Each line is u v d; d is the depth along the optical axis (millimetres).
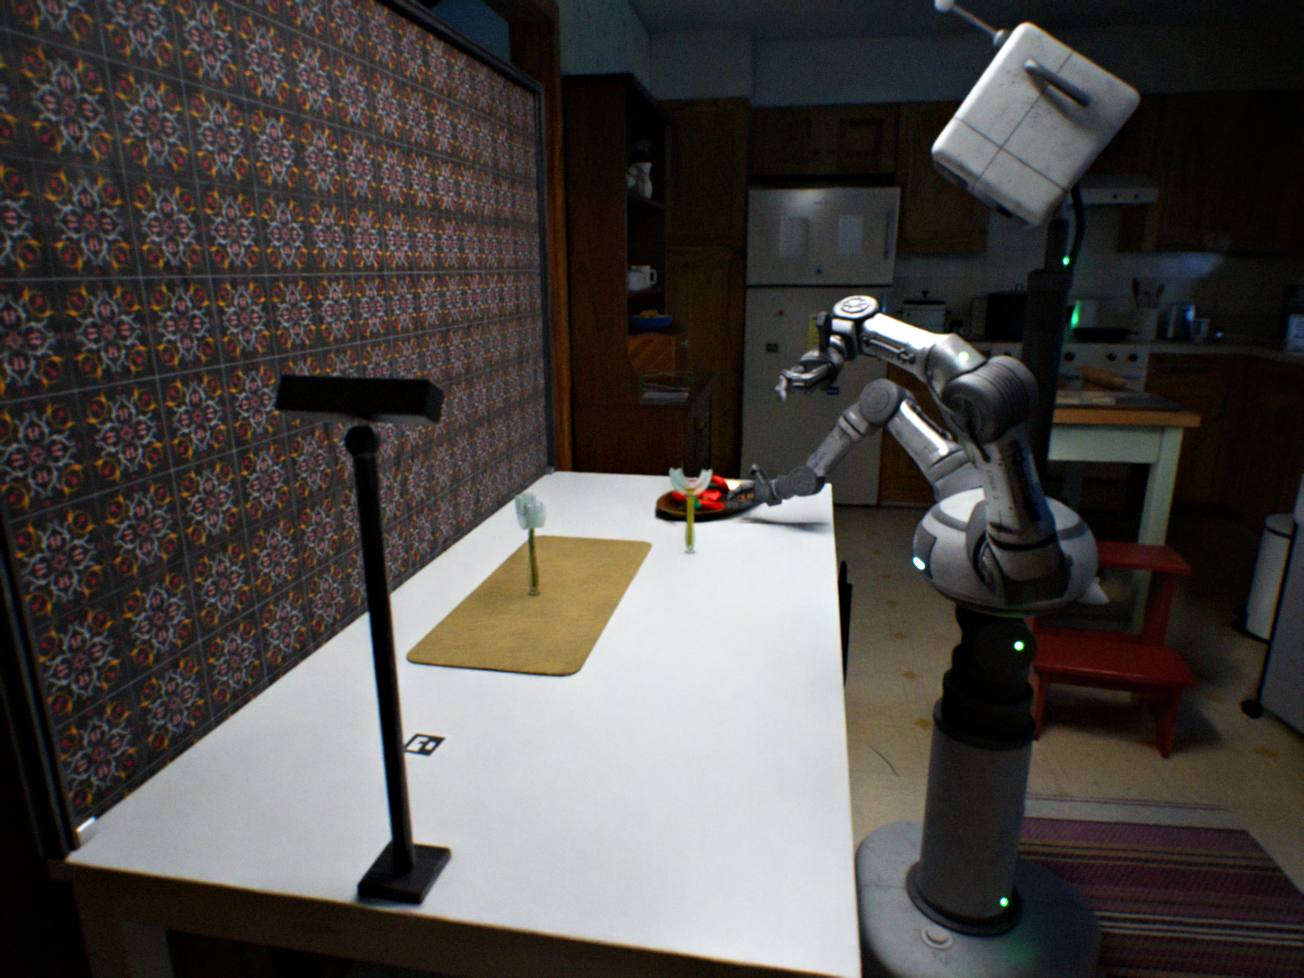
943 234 4503
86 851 769
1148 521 2553
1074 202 1109
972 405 951
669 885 726
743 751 925
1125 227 4569
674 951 656
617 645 1184
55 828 747
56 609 758
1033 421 1174
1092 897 1761
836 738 951
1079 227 1114
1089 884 1799
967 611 1300
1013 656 1224
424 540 1486
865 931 1364
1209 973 1572
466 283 1610
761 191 4192
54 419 747
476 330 1669
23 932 906
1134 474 4363
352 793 853
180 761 908
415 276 1405
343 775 883
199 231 910
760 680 1084
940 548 1200
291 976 1417
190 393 909
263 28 997
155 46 838
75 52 750
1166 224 4309
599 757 915
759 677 1092
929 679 2701
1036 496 998
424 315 1444
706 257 4457
